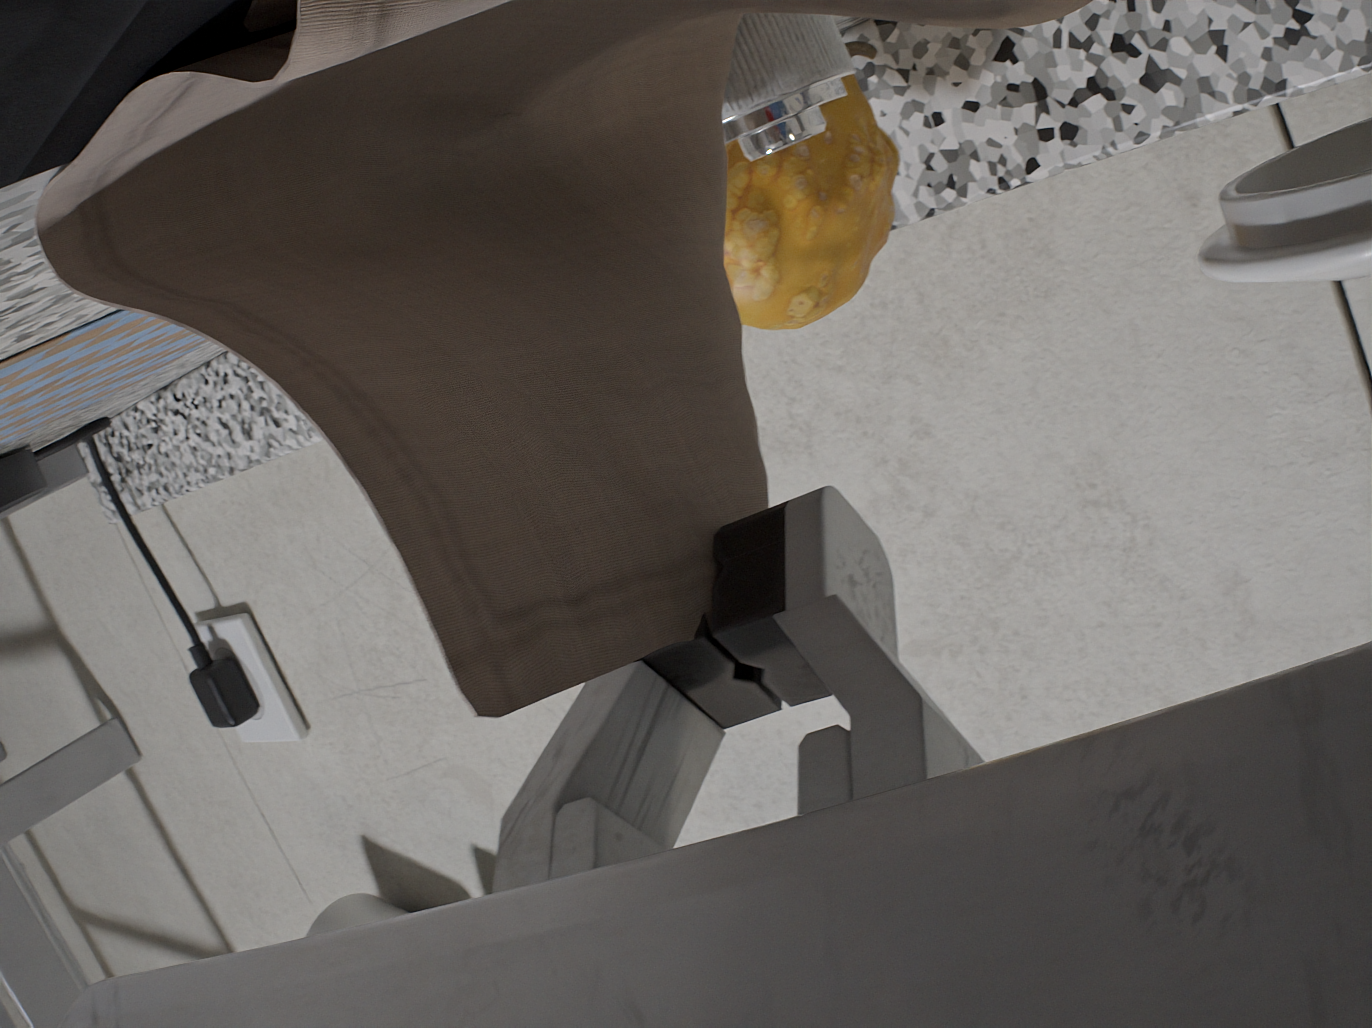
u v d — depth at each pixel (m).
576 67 0.190
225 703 0.872
